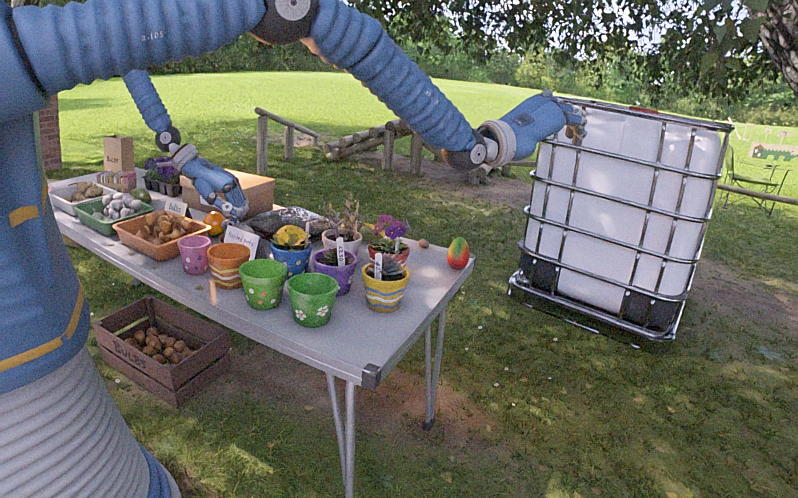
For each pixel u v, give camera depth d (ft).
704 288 8.893
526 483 4.135
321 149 22.103
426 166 19.878
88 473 2.407
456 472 4.329
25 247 1.852
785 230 13.978
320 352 2.813
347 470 3.128
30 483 2.163
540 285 8.052
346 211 4.203
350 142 19.353
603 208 6.899
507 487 4.095
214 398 5.237
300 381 5.799
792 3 6.467
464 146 2.481
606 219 6.881
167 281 3.512
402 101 2.234
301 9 1.758
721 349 6.567
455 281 3.943
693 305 8.090
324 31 1.871
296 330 3.045
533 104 2.881
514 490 4.051
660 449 4.534
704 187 5.748
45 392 2.187
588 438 4.740
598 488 4.039
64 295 2.218
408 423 5.121
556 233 7.591
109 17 1.415
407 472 4.331
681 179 5.877
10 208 1.779
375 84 2.153
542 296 7.802
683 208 5.915
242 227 4.875
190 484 3.874
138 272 3.721
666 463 4.360
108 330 5.599
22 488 2.141
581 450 4.557
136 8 1.456
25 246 1.854
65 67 1.387
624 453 4.482
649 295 6.335
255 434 4.725
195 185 4.117
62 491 2.288
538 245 7.808
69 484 2.323
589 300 7.316
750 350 6.594
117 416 2.894
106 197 4.671
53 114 14.812
